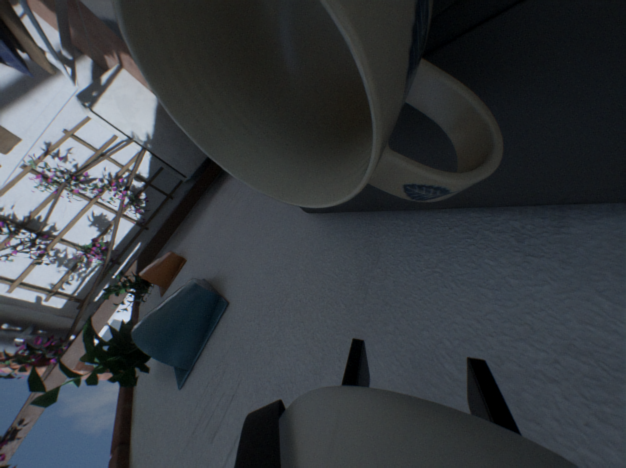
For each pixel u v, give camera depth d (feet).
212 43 0.249
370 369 0.543
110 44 2.901
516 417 0.348
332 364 0.618
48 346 2.493
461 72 0.280
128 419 1.228
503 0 0.215
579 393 0.319
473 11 0.232
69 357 2.737
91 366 8.534
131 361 1.250
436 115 0.284
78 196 3.398
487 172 0.204
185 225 4.305
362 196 0.661
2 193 2.818
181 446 0.833
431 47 0.278
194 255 2.423
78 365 3.261
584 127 0.270
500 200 0.449
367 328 0.611
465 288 0.505
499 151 0.218
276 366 0.750
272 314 0.925
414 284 0.592
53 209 3.237
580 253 0.406
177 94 0.236
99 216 3.634
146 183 4.031
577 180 0.333
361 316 0.644
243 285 1.247
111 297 3.037
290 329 0.806
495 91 0.282
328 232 0.991
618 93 0.229
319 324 0.730
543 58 0.234
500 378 0.386
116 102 3.231
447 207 0.551
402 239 0.702
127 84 3.314
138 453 0.998
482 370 0.164
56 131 3.217
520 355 0.385
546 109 0.273
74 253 3.428
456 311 0.491
